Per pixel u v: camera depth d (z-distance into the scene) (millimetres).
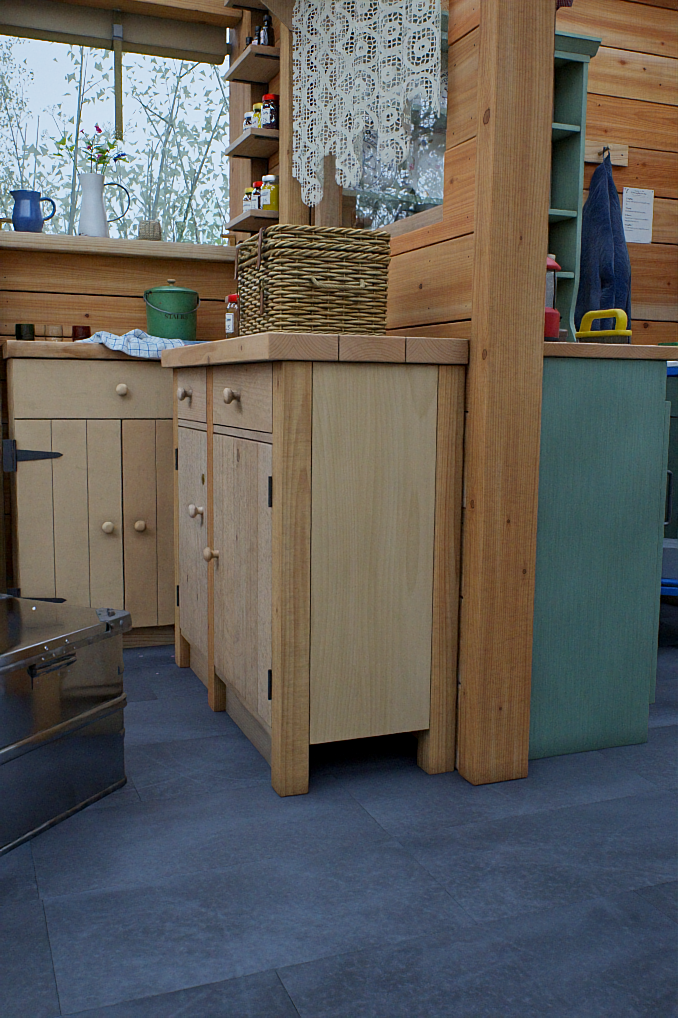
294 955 1366
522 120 1817
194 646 2578
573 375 2022
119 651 1904
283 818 1800
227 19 3144
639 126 3810
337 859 1646
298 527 1836
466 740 1978
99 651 1849
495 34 1781
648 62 3790
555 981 1314
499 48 1782
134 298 3171
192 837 1720
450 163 1969
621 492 2104
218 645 2313
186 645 2750
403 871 1608
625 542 2124
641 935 1428
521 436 1898
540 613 2063
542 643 2074
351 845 1697
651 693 2206
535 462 1917
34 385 2717
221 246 3179
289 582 1843
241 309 2090
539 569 2049
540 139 1836
